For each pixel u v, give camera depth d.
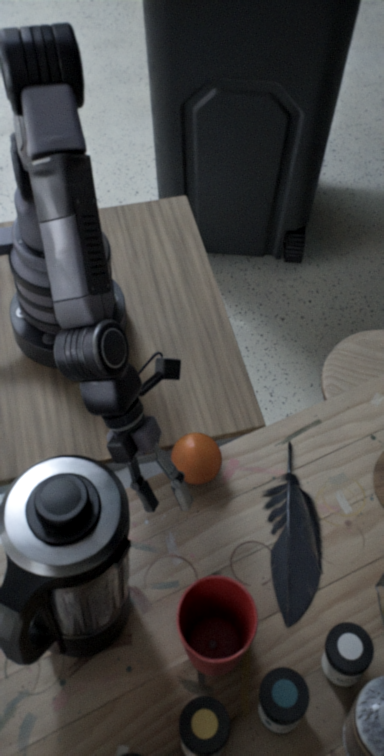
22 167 1.139
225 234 2.516
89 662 1.083
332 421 1.333
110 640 1.082
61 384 1.375
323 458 1.289
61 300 0.817
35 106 0.797
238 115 2.204
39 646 0.967
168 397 1.367
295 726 1.031
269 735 1.037
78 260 0.800
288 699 0.998
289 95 2.151
